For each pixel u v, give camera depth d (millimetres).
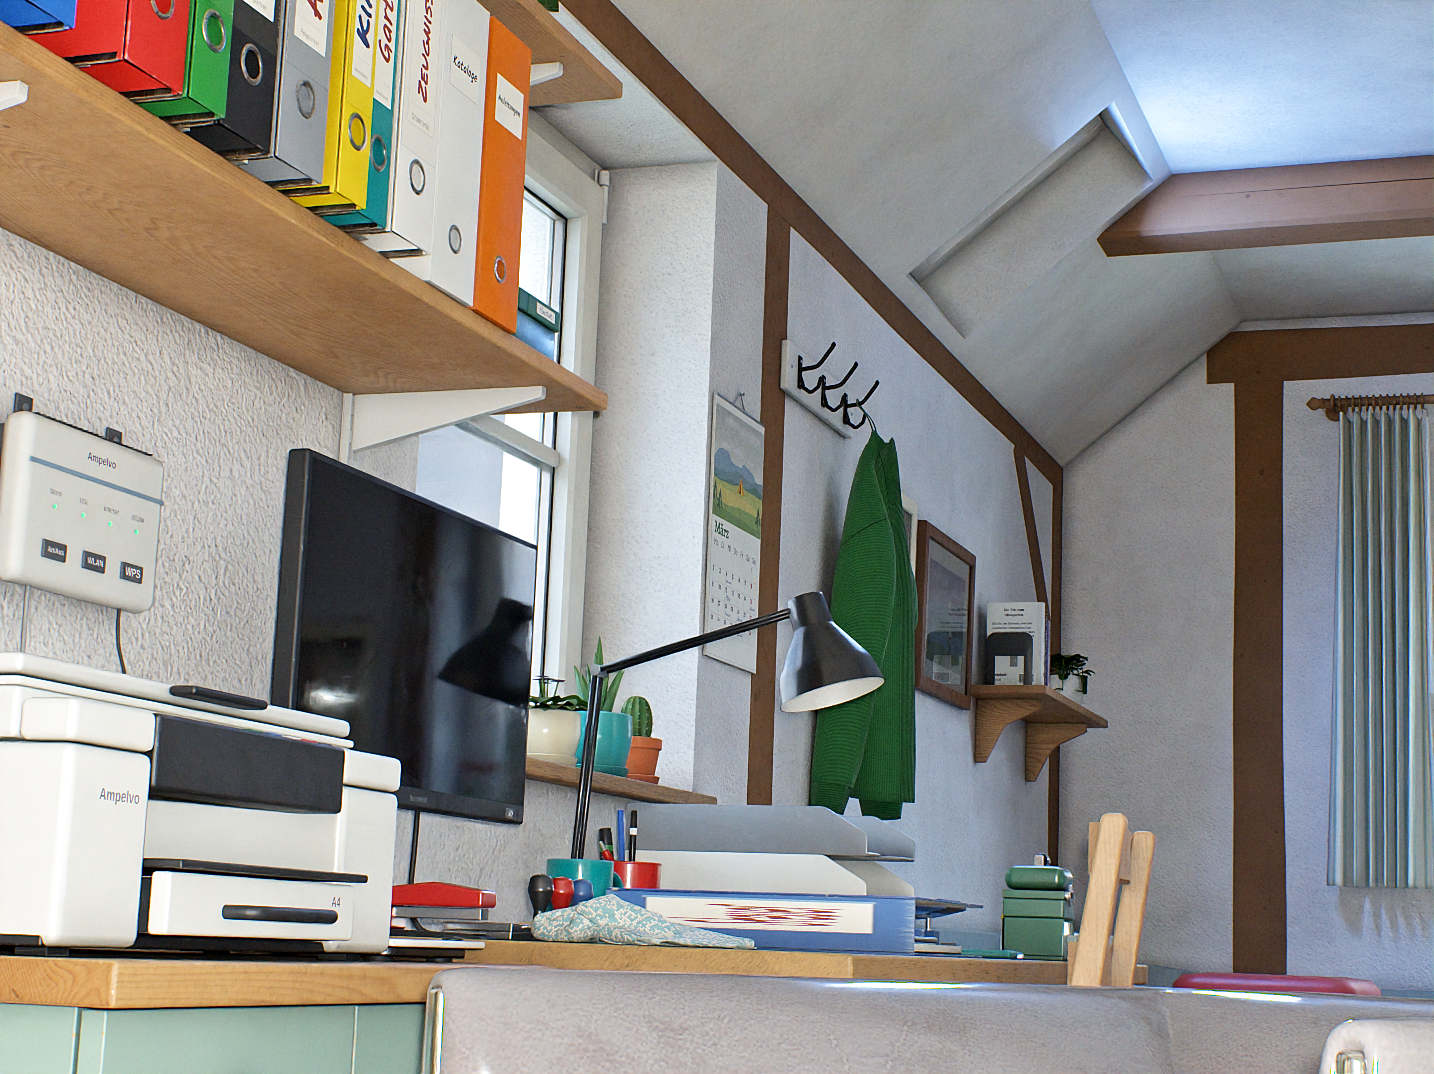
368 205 2047
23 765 1436
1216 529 6382
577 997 1433
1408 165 5097
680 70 3689
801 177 4222
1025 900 2801
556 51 2595
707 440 3780
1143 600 6415
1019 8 4199
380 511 2352
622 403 3837
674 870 3183
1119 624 6425
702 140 3785
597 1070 1406
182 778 1541
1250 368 6429
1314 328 6389
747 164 3998
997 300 5318
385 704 2353
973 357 5453
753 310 4016
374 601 2336
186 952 1938
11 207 1992
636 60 3516
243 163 1947
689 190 3866
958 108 4374
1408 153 5083
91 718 1447
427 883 2115
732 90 3833
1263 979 4854
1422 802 5995
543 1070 1393
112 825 1465
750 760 3941
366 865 1777
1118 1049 1654
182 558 2318
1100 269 5485
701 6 3578
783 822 3143
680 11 3554
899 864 4828
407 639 2402
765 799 4012
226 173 1903
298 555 2204
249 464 2442
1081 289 5516
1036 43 4350
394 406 2617
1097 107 4742
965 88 4325
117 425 2217
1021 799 5950
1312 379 6367
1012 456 5943
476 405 2582
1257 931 6155
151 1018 1437
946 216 4731
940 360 5248
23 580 2024
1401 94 4743
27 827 1427
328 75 1975
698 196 3858
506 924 2171
